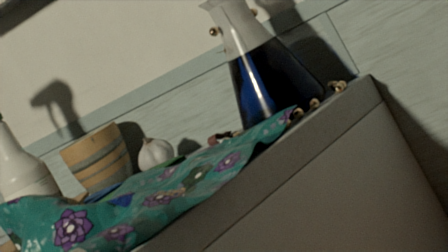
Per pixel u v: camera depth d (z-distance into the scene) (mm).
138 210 939
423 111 1224
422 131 1232
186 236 934
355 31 1245
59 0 1498
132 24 1435
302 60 1298
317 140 1124
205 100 1402
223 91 1380
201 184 1038
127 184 1236
